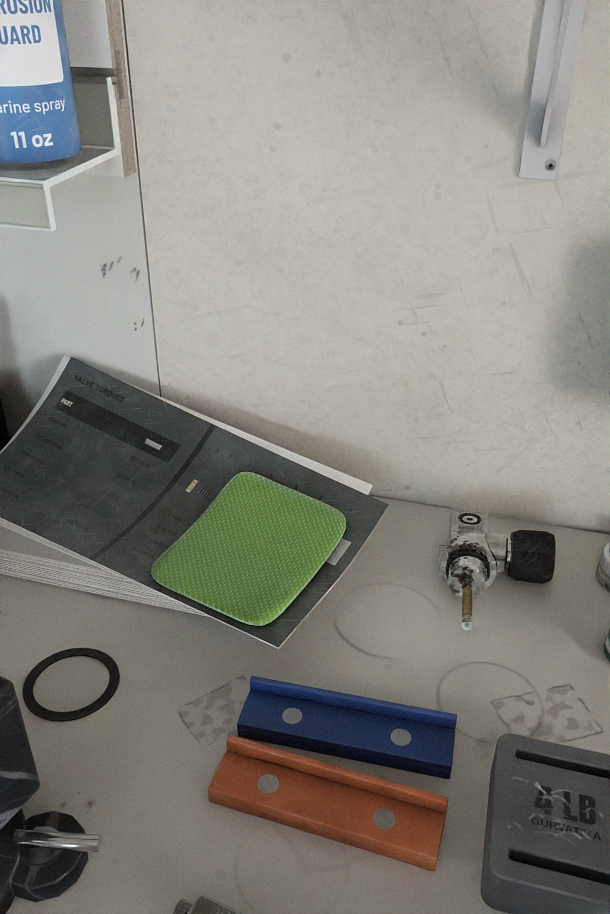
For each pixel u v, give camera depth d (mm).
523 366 586
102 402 659
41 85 481
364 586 581
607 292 542
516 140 508
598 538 632
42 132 493
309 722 463
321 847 411
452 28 485
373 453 659
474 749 462
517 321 569
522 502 646
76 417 657
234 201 578
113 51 531
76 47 531
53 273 649
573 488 627
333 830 409
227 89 538
